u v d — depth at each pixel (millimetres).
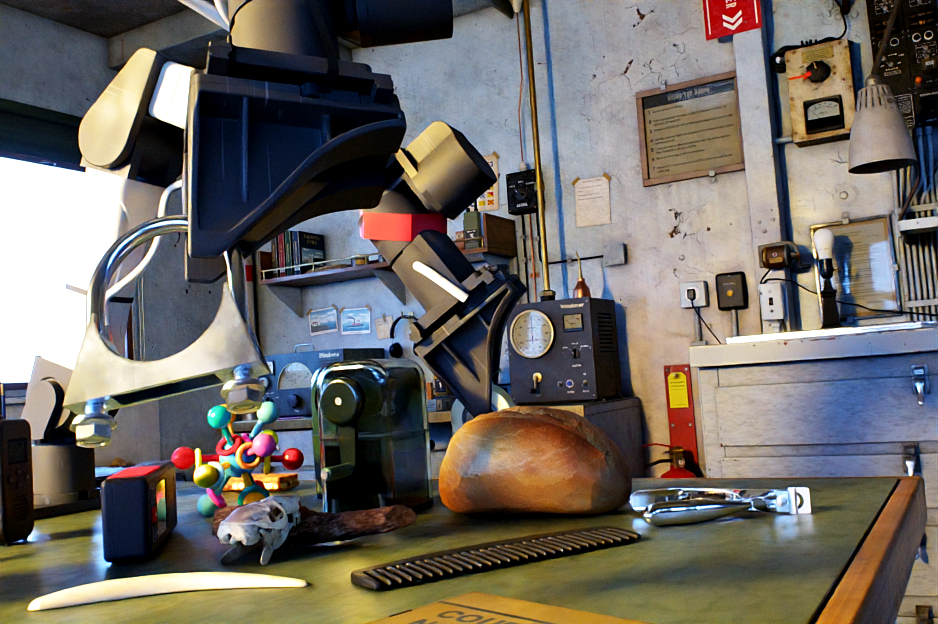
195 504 894
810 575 432
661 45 3107
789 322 2770
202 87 404
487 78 3444
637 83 3145
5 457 699
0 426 698
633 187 3138
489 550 519
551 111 3305
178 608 455
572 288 3237
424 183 756
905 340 1716
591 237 3208
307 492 927
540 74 3333
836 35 2825
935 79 2639
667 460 2914
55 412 880
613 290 3160
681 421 3018
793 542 511
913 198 2684
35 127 3153
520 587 449
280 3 460
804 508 602
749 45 2860
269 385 3513
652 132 3105
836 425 1800
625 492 652
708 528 573
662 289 3073
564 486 634
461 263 770
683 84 3045
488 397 767
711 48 3021
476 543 576
